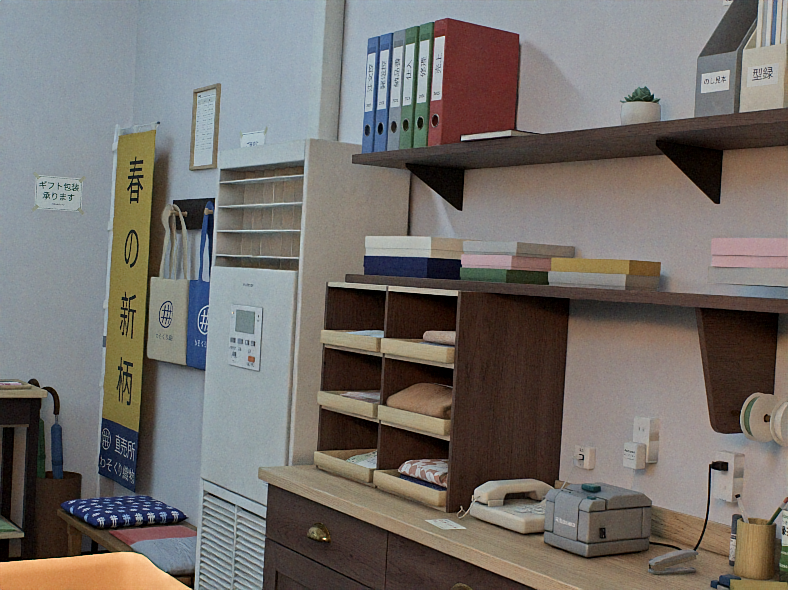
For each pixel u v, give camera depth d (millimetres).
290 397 3202
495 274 2677
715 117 2092
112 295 5183
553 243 2851
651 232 2575
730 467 2326
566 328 2789
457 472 2637
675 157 2337
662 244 2546
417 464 2825
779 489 2260
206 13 4686
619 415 2637
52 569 638
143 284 4874
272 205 3379
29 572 632
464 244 2773
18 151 5087
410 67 2956
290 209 3449
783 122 1972
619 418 2637
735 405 2220
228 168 3608
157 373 4981
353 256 3263
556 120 2858
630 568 2202
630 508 2314
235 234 3700
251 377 3386
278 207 3502
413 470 2811
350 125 3693
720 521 2380
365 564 2678
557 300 2770
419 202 3349
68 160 5206
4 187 5062
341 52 3745
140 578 659
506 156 2768
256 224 3613
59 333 5220
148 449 5036
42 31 5119
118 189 5174
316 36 3746
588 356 2731
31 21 5091
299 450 3199
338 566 2779
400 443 2911
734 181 2383
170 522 4527
